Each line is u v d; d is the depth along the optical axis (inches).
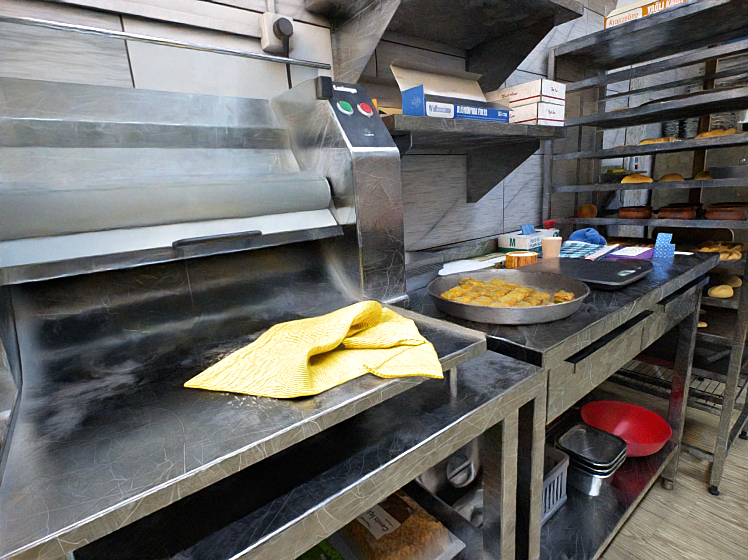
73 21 26.52
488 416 19.35
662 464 49.26
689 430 67.14
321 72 38.14
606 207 75.99
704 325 55.71
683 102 48.88
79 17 26.67
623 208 59.23
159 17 29.03
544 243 46.88
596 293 34.27
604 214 72.19
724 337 50.78
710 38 58.03
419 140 38.16
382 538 25.37
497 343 26.19
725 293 52.46
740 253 51.07
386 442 16.73
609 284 34.12
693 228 65.14
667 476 54.45
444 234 52.40
